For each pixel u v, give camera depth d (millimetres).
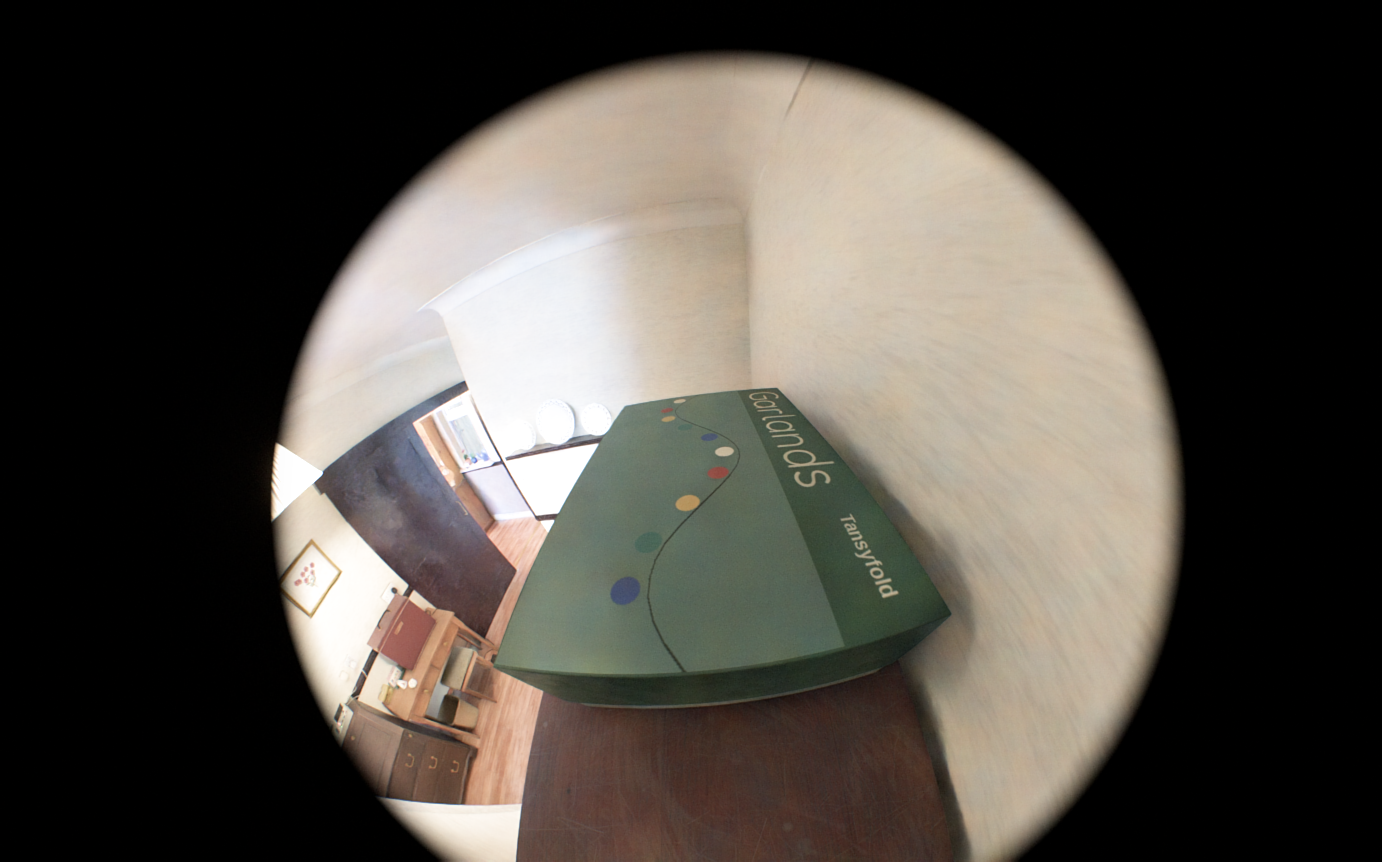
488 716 1338
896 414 216
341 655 515
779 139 240
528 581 152
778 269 489
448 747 873
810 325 386
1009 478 107
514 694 1531
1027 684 80
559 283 859
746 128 256
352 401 727
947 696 146
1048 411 75
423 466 1429
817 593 137
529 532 3079
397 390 1108
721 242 832
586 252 790
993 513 121
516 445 1384
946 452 159
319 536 529
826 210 220
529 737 1289
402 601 1000
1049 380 70
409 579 1210
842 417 336
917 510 202
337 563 644
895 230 136
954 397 141
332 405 572
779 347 620
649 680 112
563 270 823
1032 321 68
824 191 204
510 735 1266
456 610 1626
